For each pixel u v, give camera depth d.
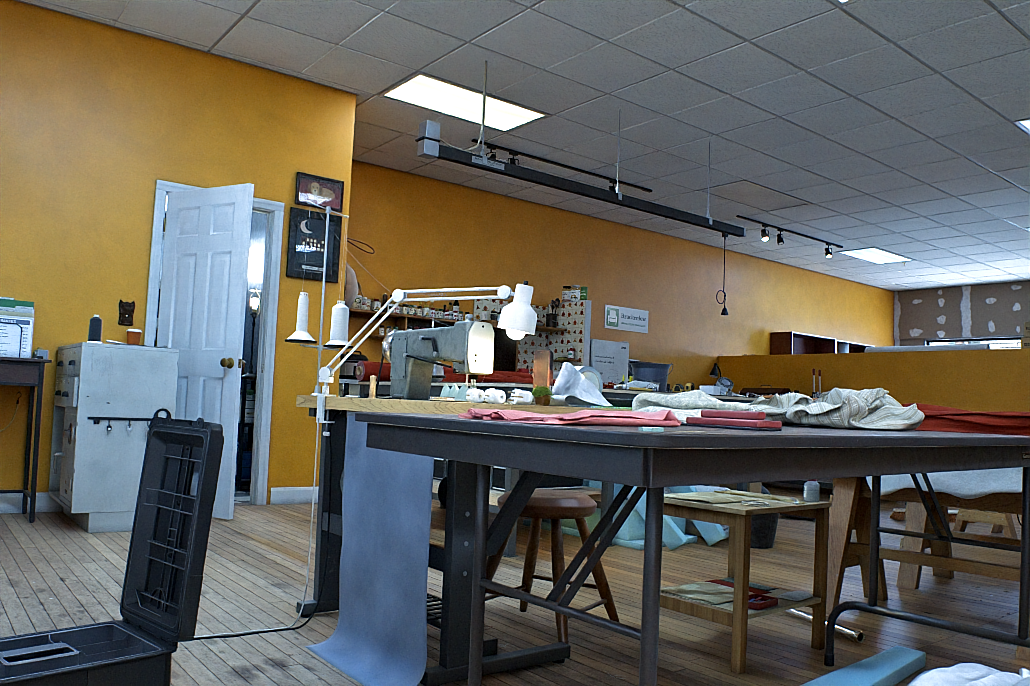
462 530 2.175
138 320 5.024
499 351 8.669
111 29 4.943
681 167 7.498
